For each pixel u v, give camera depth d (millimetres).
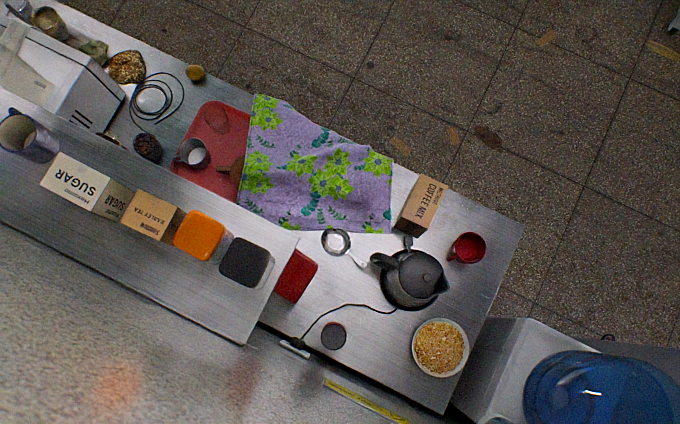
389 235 1664
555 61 2736
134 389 493
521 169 2634
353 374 1630
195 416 504
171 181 1158
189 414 501
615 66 2734
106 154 1168
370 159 1697
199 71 1716
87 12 2769
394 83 2710
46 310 609
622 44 2756
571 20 2778
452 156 2643
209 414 532
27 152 1084
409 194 1608
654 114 2689
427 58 2735
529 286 2532
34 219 1141
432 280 1420
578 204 2604
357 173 1669
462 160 2640
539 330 1537
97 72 1534
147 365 594
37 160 1138
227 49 2737
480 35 2760
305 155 1675
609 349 1874
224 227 1029
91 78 1521
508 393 1505
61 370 449
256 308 1111
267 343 1325
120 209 1124
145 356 627
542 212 2596
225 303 1112
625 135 2668
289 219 1651
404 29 2763
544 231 2579
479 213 1678
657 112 2691
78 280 891
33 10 1792
